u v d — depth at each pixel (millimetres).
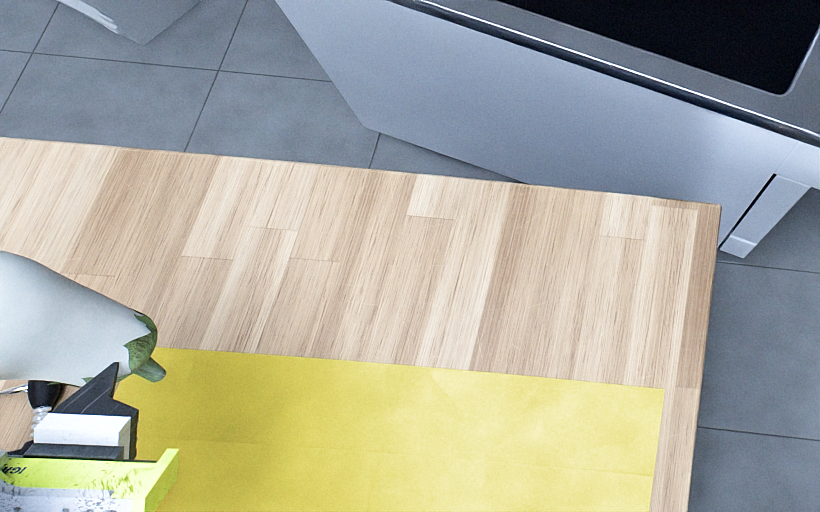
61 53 1979
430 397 915
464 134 1600
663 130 1227
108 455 561
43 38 1990
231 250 962
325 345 929
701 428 1749
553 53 1102
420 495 881
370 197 994
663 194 1516
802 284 1875
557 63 1134
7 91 1937
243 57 2001
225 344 924
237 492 873
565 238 989
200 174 993
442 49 1232
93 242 957
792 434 1757
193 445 887
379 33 1259
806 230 1922
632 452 907
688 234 1000
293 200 987
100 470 553
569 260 979
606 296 966
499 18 1091
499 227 989
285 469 883
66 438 565
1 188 975
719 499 1704
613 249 987
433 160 1931
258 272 954
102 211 971
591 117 1281
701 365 945
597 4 1111
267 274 954
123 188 982
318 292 949
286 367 918
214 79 1975
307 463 886
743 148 1184
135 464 558
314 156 1918
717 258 1884
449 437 902
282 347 926
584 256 982
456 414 910
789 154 1147
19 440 882
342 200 990
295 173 999
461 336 940
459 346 936
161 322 929
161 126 1925
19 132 1902
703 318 964
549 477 893
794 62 1096
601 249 986
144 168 992
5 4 2018
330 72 1523
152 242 960
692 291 974
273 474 881
